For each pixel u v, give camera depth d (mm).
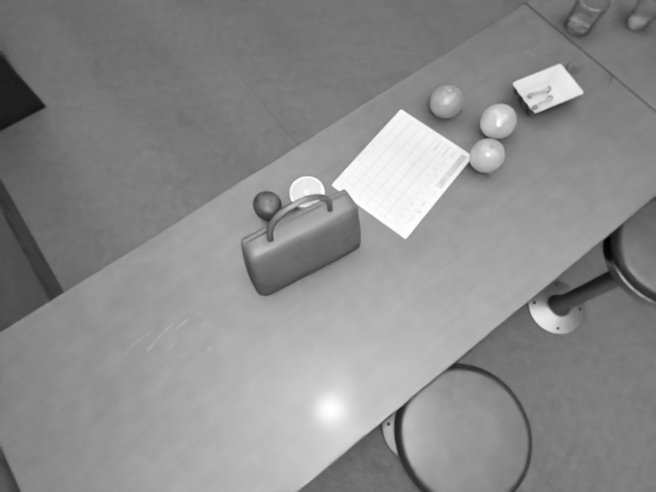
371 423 892
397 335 953
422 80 1187
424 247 1022
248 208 1055
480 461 1130
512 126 1063
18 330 954
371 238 1030
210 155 1938
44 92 2051
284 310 971
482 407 1175
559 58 1214
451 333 954
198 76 2085
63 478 856
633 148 1116
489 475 1120
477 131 1132
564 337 1998
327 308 973
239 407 902
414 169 1091
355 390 914
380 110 1153
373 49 2144
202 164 1922
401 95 1170
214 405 903
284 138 1969
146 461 867
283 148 1951
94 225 1822
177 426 889
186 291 985
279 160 1101
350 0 2254
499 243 1026
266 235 827
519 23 1257
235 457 870
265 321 962
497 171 1092
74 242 1796
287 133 1978
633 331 2008
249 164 1923
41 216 1835
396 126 1135
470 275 1000
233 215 1049
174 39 2162
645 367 1954
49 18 2206
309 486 1789
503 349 1979
